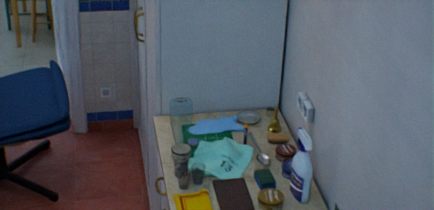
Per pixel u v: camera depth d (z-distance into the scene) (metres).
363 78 2.204
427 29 1.759
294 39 2.943
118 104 4.613
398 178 1.987
